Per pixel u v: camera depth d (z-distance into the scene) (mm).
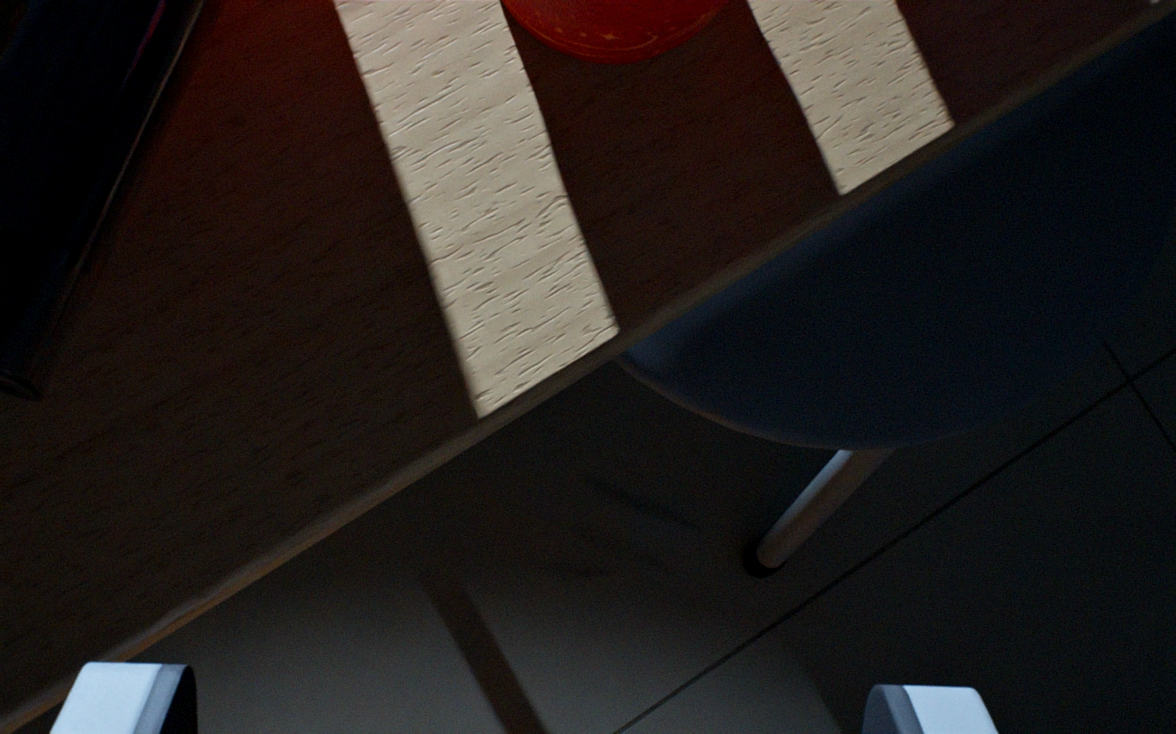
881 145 327
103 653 282
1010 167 667
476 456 1058
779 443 1100
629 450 1079
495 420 303
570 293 309
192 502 289
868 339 642
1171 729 1121
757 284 637
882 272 648
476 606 1042
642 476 1077
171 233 296
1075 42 339
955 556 1111
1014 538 1122
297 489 293
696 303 323
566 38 304
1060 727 1105
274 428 294
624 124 317
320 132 305
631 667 1055
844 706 1078
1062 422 1143
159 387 291
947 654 1098
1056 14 339
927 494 1115
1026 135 671
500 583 1047
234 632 1010
